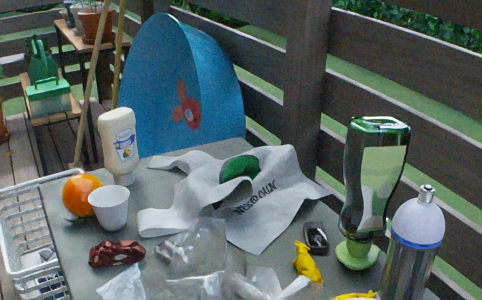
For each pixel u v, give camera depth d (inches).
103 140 31.99
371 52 32.36
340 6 148.51
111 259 26.77
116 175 33.99
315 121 39.66
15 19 89.98
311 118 39.24
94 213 30.67
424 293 26.90
